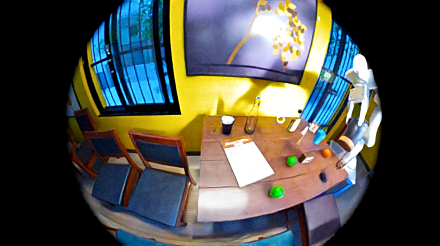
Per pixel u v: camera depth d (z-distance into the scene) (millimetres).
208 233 699
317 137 629
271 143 643
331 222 376
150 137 614
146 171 766
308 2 339
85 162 558
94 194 435
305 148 618
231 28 531
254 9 448
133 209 501
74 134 904
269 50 629
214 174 463
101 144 619
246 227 756
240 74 736
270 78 764
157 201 599
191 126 1044
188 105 888
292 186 420
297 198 371
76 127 827
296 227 693
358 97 230
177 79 734
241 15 477
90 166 613
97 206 535
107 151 669
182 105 882
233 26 523
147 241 317
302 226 470
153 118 936
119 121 905
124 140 1096
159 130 1041
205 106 911
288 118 902
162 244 332
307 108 2978
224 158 537
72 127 803
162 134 1082
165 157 702
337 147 749
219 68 697
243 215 330
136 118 911
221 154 556
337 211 429
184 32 518
